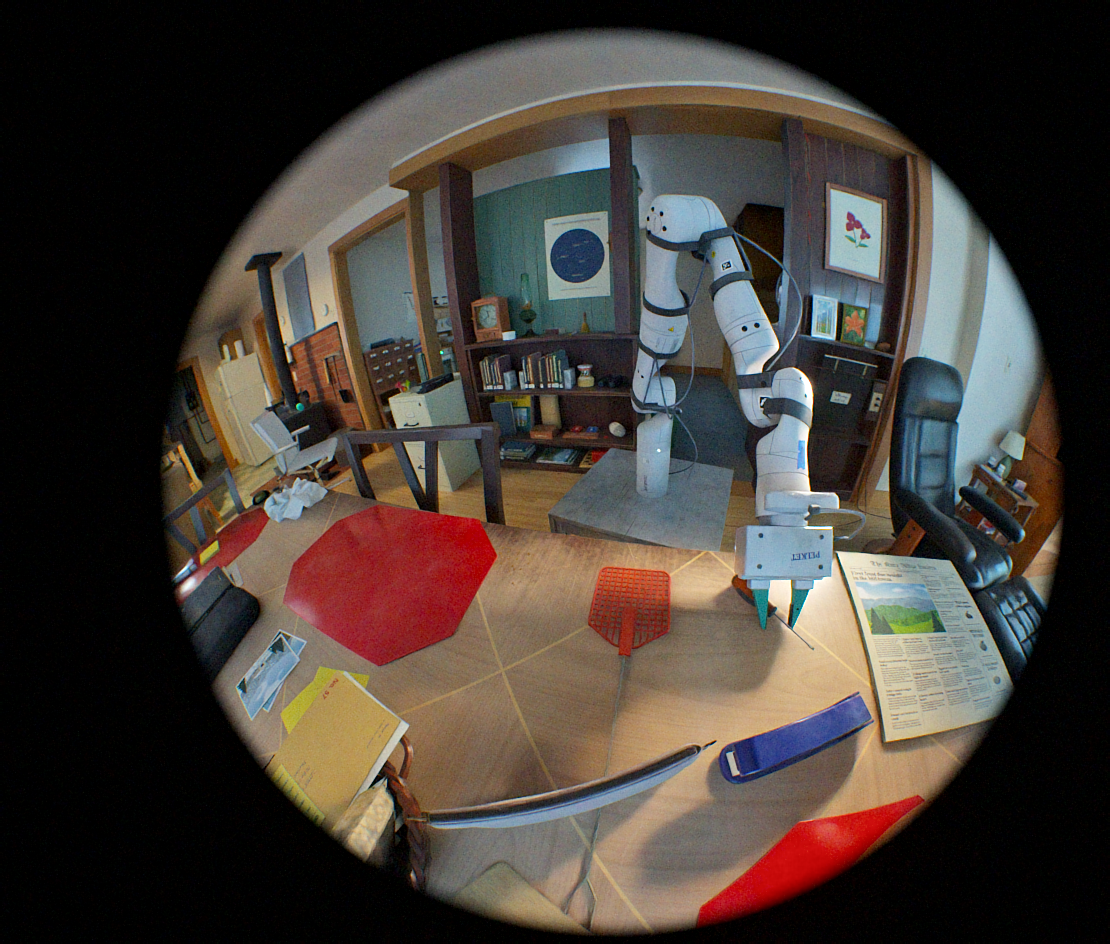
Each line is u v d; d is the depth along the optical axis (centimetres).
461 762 20.1
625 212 121.4
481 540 48.7
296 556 42.1
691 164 163.5
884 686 22.0
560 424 218.7
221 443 251.6
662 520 76.9
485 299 166.6
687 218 32.6
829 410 153.2
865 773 15.2
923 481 94.7
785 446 33.8
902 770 13.6
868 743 17.8
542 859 13.0
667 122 92.5
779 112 65.7
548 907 8.9
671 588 40.0
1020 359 71.3
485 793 17.8
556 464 213.7
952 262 75.4
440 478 194.9
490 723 24.2
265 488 214.9
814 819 13.2
